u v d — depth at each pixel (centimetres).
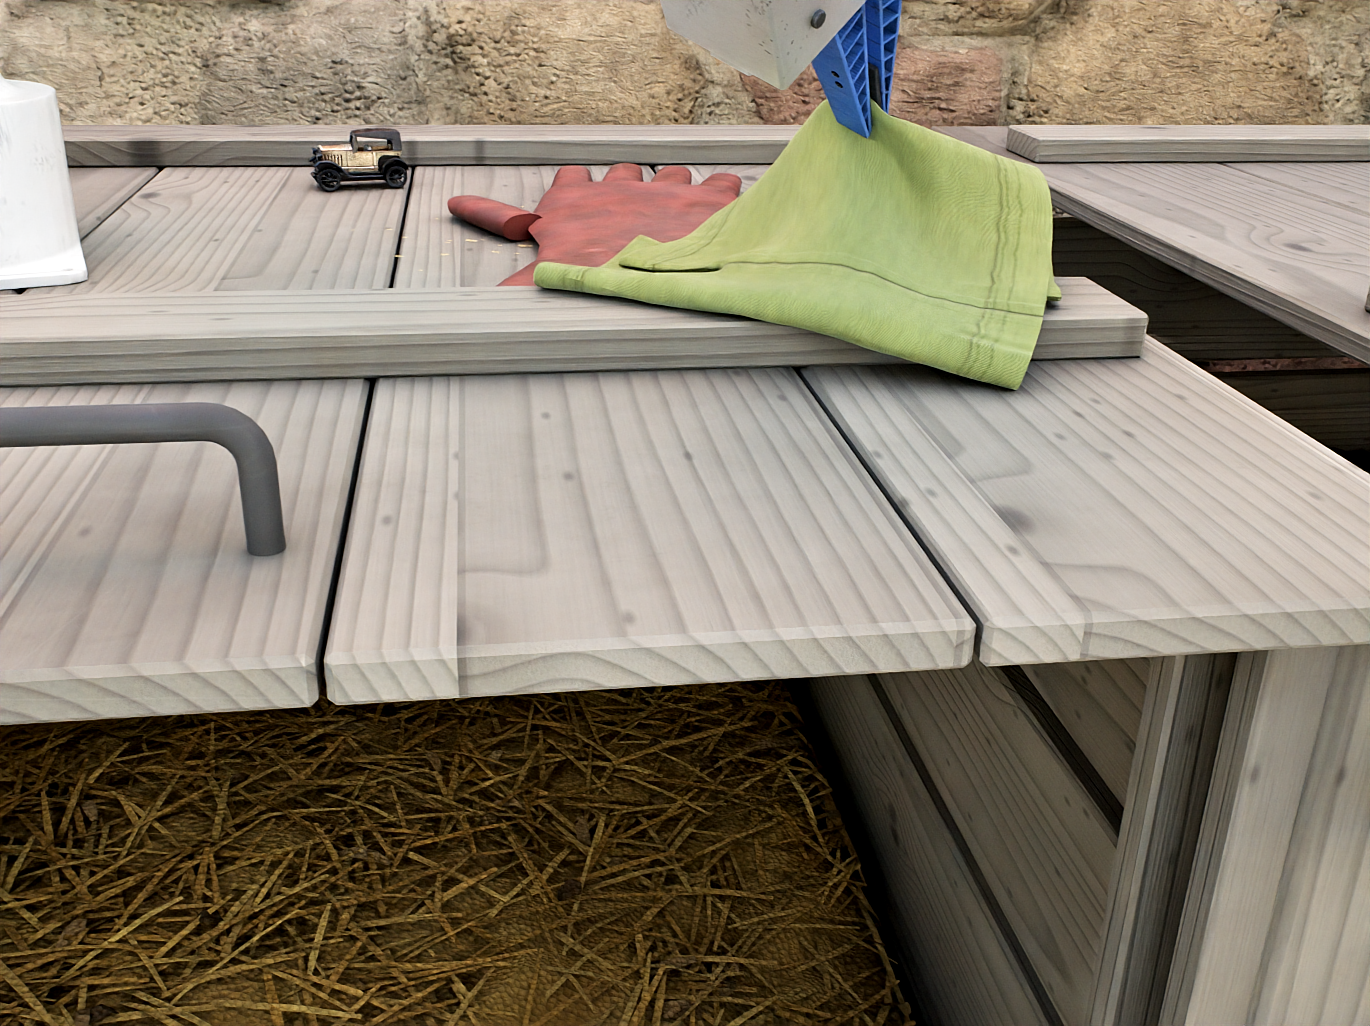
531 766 103.1
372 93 111.2
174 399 46.3
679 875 91.2
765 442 43.7
